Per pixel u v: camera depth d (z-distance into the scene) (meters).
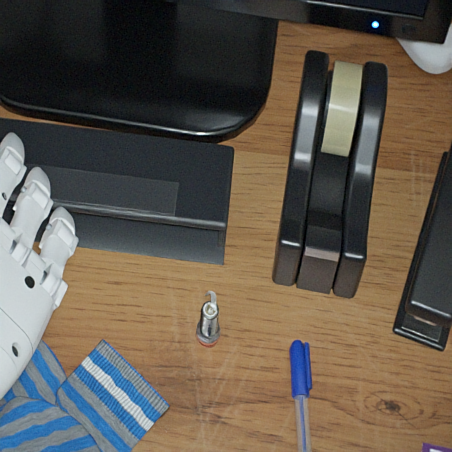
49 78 0.968
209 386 0.894
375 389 0.897
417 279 0.877
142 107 0.961
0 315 0.596
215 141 0.960
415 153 0.970
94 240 0.932
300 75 0.993
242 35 0.988
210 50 0.982
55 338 0.904
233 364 0.901
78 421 0.878
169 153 0.916
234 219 0.944
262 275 0.928
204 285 0.923
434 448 0.880
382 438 0.884
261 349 0.906
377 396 0.895
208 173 0.908
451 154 0.917
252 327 0.912
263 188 0.954
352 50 1.003
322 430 0.885
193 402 0.889
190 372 0.898
